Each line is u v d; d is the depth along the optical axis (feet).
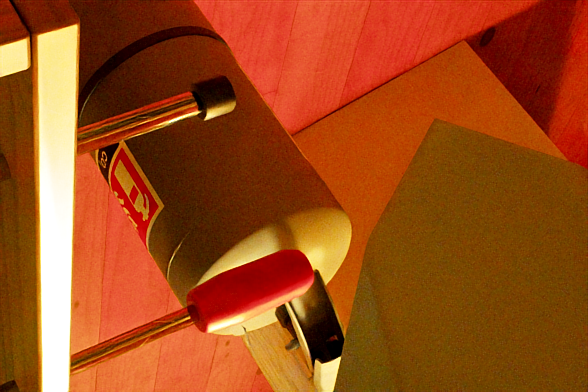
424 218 0.284
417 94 7.279
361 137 7.159
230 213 3.601
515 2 7.448
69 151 1.181
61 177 1.209
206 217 3.624
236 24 6.007
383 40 6.929
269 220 3.575
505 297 0.261
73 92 1.110
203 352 9.158
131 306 7.861
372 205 6.923
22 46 1.021
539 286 0.268
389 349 0.238
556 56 8.417
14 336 1.598
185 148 3.730
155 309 8.096
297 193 3.664
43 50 1.040
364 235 6.830
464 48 7.419
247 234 3.559
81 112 4.014
